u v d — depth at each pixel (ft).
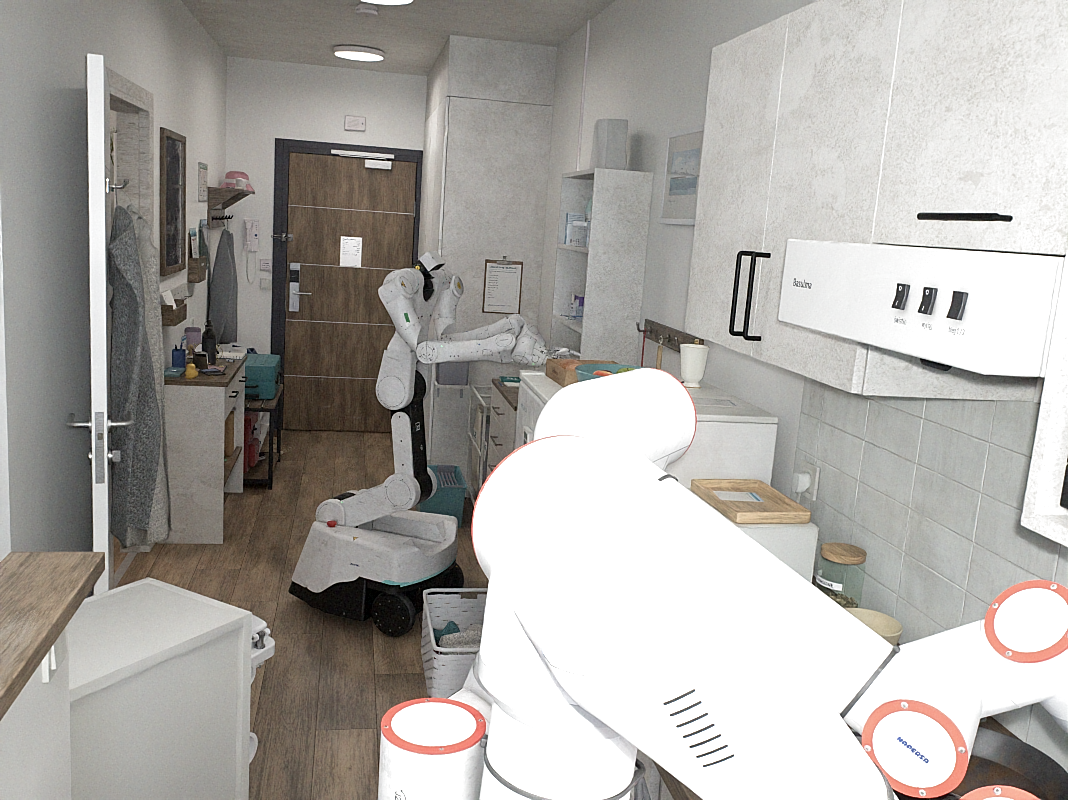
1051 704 2.730
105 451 8.988
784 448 8.123
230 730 7.258
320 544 13.066
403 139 23.193
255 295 23.232
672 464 7.767
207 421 15.289
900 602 6.326
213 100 20.302
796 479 7.525
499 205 18.330
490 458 16.529
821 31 5.440
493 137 18.070
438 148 19.026
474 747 3.396
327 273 23.420
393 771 3.372
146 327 10.920
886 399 6.575
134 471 10.262
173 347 16.681
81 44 10.502
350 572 12.704
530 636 1.646
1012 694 2.697
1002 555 5.367
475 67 17.771
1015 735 5.216
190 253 17.934
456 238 18.295
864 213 4.913
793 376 8.006
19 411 8.929
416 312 12.520
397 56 20.441
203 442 15.339
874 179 4.830
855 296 4.076
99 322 8.757
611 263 12.033
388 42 18.836
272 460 18.763
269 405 18.495
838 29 5.248
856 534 6.896
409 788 3.346
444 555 13.131
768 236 6.037
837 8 5.267
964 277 3.357
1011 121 3.836
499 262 18.474
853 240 5.012
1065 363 3.218
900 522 6.358
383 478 20.241
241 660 7.189
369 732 10.339
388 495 12.947
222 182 22.142
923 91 4.439
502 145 18.129
